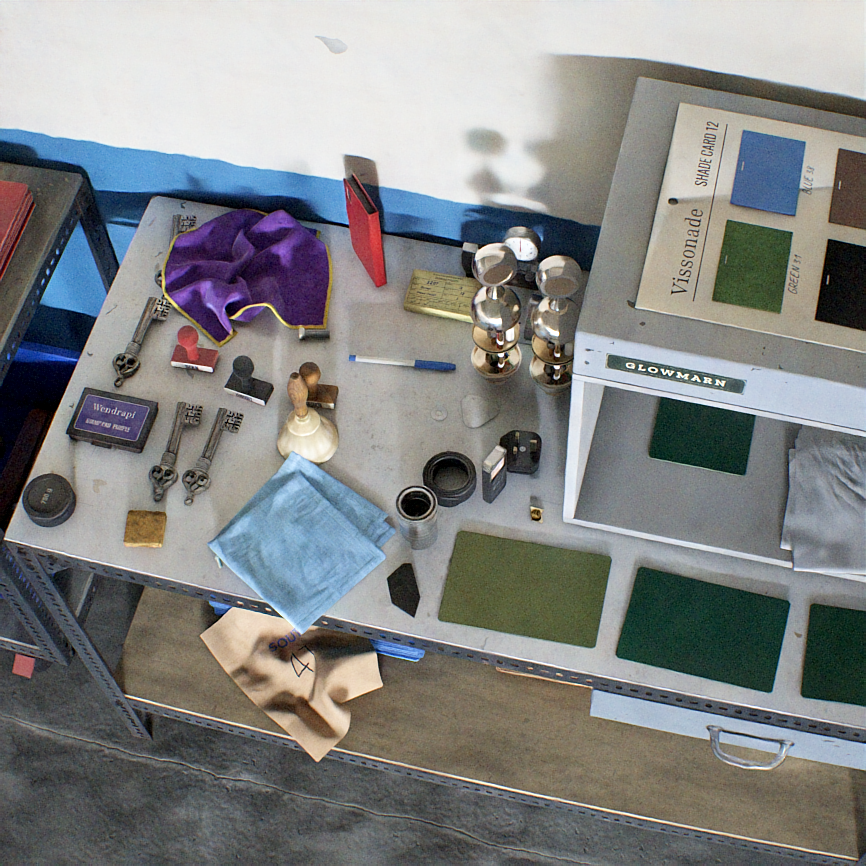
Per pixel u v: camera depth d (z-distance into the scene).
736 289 1.586
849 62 1.685
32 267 2.152
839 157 1.676
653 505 1.935
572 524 1.948
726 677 1.828
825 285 1.585
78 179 2.234
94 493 2.001
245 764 2.622
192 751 2.638
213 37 1.932
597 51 1.783
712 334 1.564
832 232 1.623
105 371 2.100
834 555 1.881
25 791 2.606
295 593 1.909
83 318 2.654
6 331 2.098
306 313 2.133
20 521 1.983
